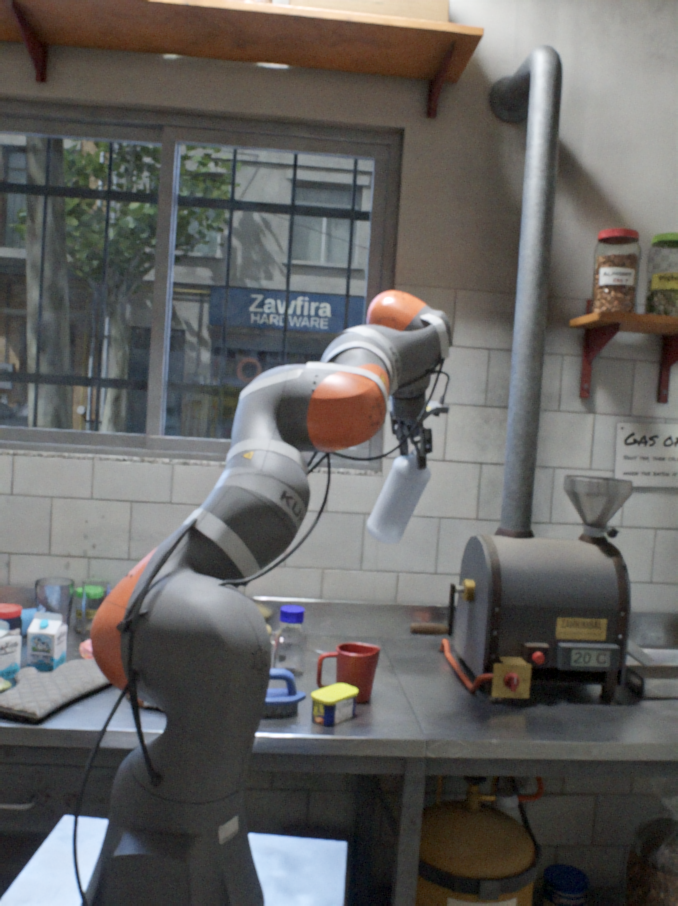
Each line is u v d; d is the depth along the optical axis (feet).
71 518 6.373
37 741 4.358
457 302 6.535
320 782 6.674
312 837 6.393
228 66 6.270
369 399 3.801
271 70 6.300
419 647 6.364
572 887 6.047
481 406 6.607
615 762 4.774
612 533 5.391
